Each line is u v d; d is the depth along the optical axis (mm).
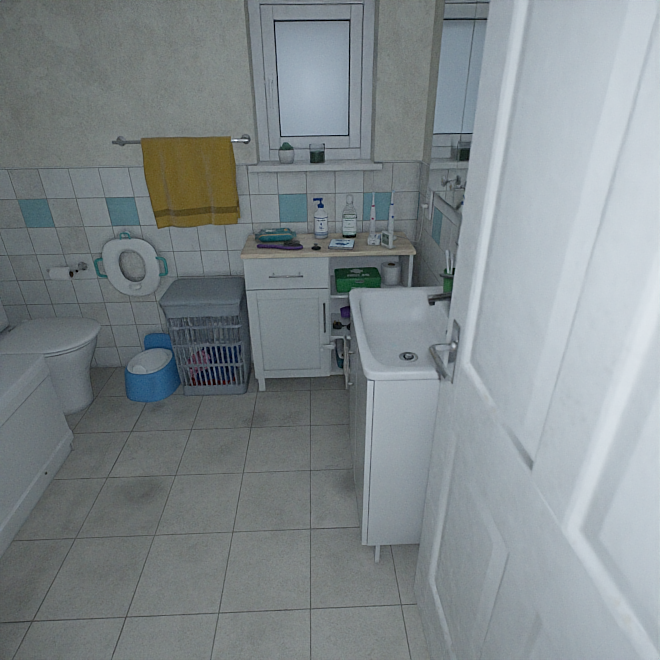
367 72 2223
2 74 2042
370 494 1455
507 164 725
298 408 2417
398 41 2039
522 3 662
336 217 2403
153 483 1965
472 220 870
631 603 495
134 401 2488
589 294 527
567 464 587
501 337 774
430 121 2109
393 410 1295
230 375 2461
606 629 523
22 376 1748
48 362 2151
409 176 2316
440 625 1217
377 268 2519
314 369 2463
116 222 2371
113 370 2768
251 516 1807
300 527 1759
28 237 2391
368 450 1367
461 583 1040
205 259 2485
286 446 2160
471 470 935
